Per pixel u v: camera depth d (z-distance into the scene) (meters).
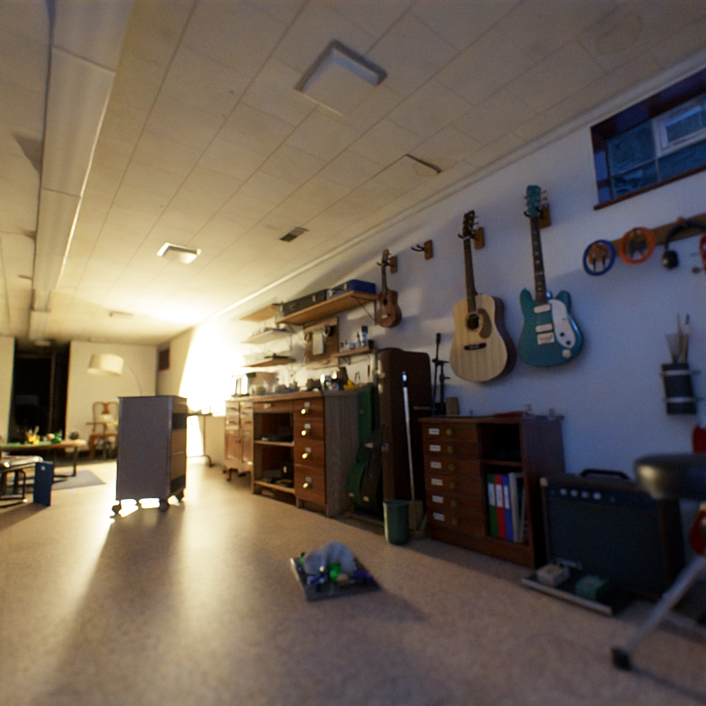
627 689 1.055
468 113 2.087
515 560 1.907
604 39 1.685
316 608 1.538
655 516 1.512
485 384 2.507
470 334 2.468
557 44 1.701
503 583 1.703
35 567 2.053
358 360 3.478
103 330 7.057
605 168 2.178
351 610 1.514
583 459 2.048
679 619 1.110
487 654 1.222
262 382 4.860
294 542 2.317
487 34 1.645
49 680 1.164
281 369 4.516
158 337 7.848
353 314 3.566
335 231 3.421
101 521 2.915
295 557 2.080
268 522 2.752
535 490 1.905
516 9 1.545
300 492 3.071
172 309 5.792
